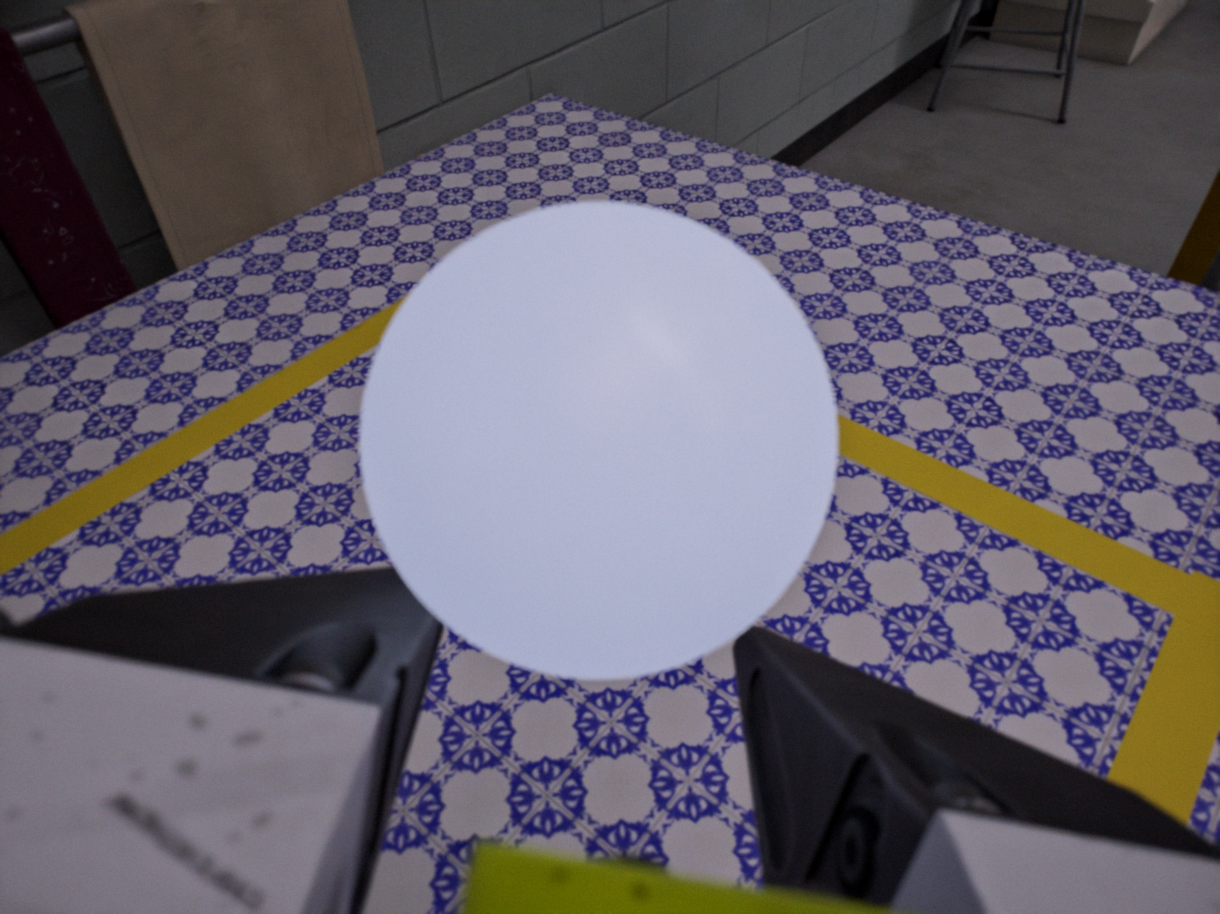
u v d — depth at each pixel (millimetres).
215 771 55
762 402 85
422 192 723
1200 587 400
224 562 436
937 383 514
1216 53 2918
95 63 838
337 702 64
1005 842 66
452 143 792
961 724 100
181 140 942
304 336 577
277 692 63
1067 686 366
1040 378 514
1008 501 443
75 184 869
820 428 93
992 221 2179
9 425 522
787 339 91
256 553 439
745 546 87
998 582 407
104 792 52
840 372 526
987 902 60
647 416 81
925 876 67
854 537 430
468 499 84
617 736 358
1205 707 356
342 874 64
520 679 379
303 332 581
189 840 50
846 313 571
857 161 2454
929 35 2799
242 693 62
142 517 461
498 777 347
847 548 425
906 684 370
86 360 567
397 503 90
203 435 507
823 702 97
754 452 85
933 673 373
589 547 82
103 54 840
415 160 769
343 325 585
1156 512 434
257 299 613
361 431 99
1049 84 2792
